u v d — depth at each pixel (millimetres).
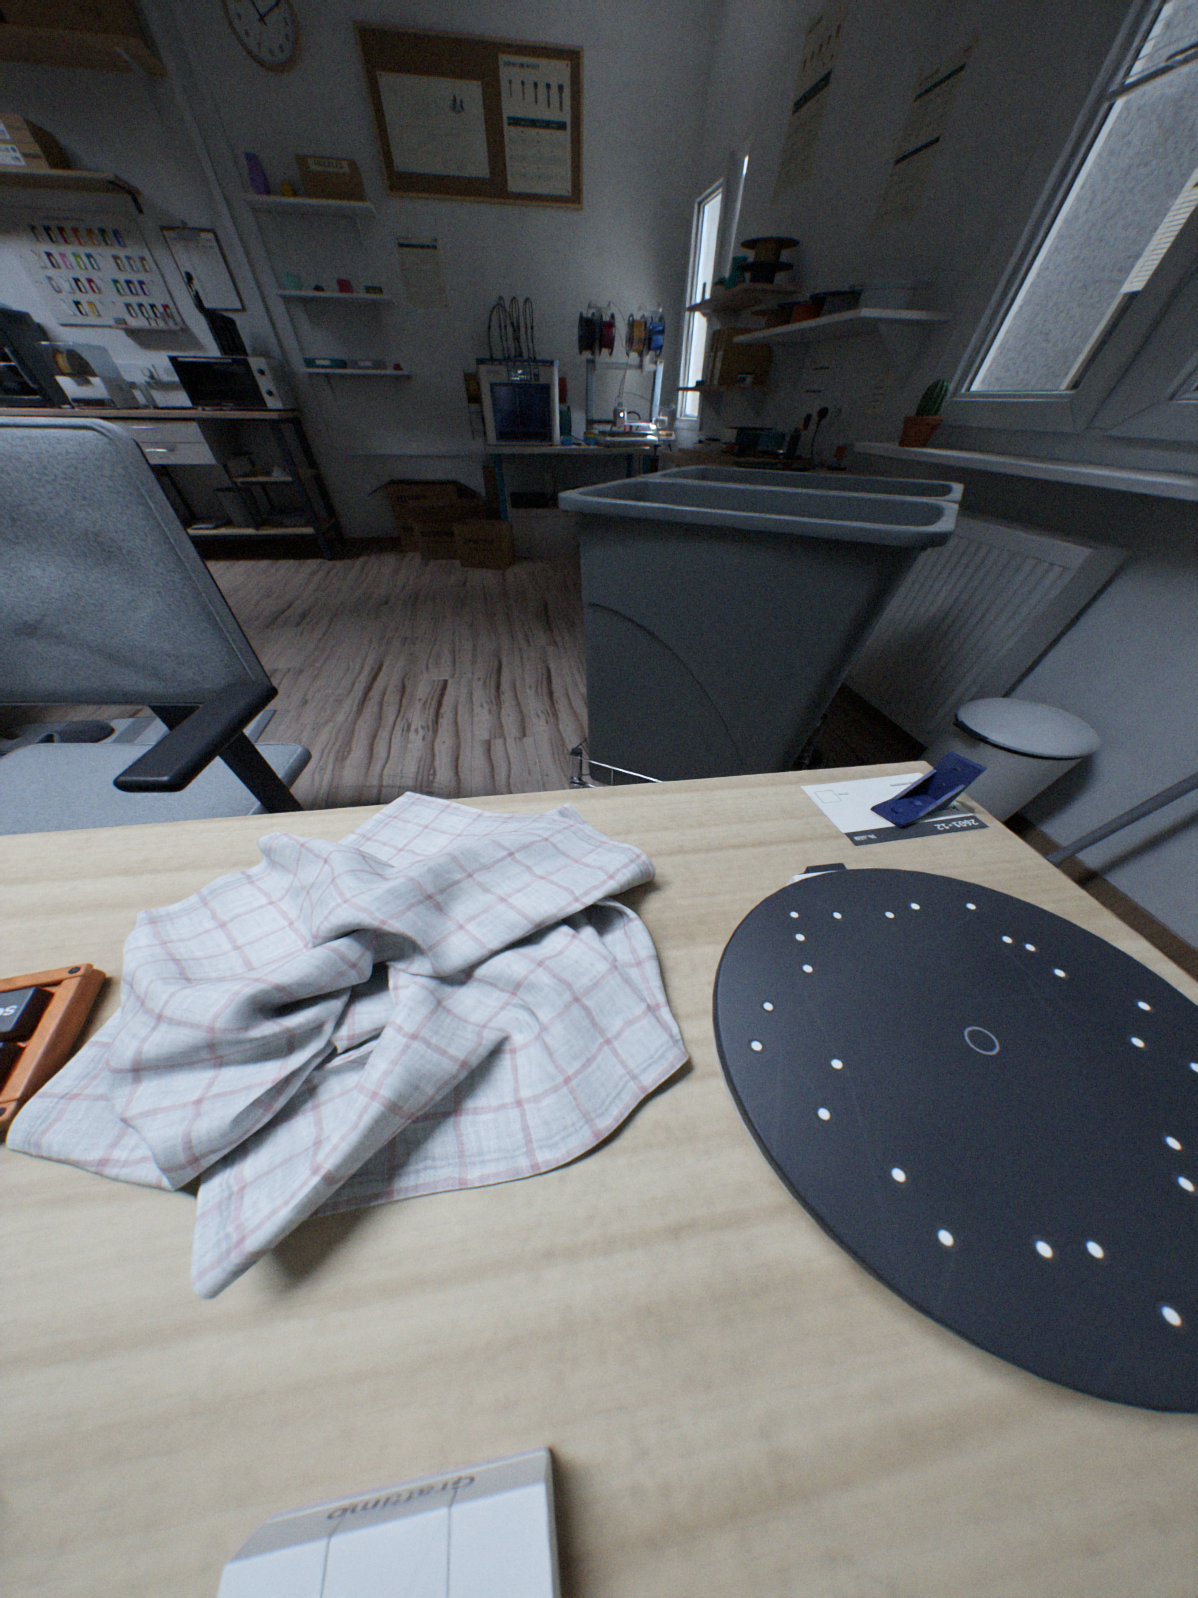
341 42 2013
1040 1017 201
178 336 2578
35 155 2008
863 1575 122
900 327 1315
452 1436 137
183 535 598
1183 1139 168
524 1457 131
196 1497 129
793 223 1789
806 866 307
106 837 317
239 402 2602
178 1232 169
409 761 1465
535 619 2413
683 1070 212
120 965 247
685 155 2368
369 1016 215
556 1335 152
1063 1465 135
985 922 237
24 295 2423
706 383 2153
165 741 510
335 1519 118
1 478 533
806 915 239
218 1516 126
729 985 210
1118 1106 176
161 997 191
